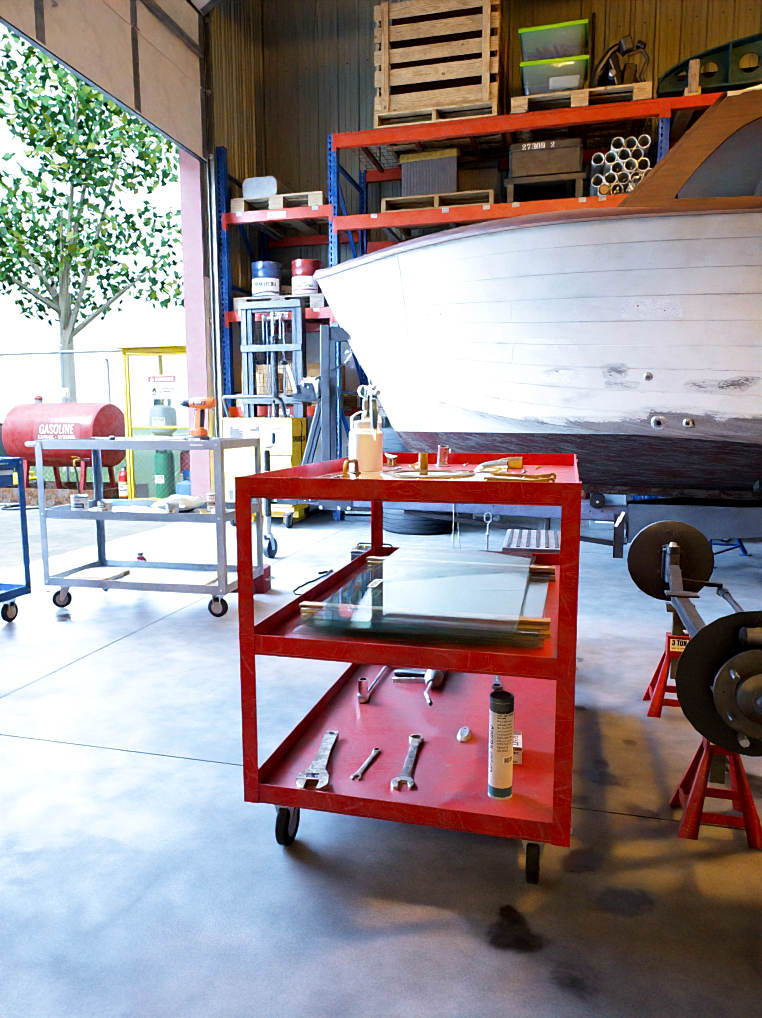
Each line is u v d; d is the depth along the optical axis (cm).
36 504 829.1
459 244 372.3
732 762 177.0
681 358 345.9
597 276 344.9
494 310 384.4
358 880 155.2
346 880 155.2
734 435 348.5
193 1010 121.3
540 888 152.3
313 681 272.8
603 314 353.3
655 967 130.3
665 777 199.0
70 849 166.9
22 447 839.1
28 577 356.2
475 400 418.1
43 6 455.0
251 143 769.9
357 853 164.9
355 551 438.4
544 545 276.8
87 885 153.9
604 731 228.3
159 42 581.5
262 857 163.5
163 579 385.5
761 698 133.6
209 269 686.2
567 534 137.1
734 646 143.5
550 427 394.6
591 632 333.4
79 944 136.7
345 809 156.8
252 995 124.4
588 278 347.3
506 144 736.2
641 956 133.0
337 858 163.0
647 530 266.5
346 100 771.4
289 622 180.4
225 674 280.7
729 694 139.3
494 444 435.4
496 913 144.7
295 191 797.9
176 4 603.7
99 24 508.4
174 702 253.2
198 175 660.3
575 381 375.8
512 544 279.2
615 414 371.2
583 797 188.7
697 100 576.7
